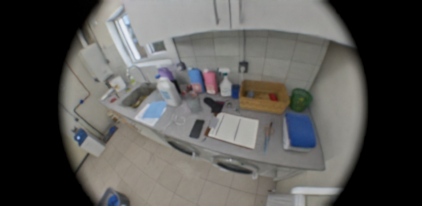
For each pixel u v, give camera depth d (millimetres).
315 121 571
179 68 951
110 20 858
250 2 276
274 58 666
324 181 333
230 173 1194
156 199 1007
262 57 696
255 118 695
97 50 1212
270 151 517
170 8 365
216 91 925
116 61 1334
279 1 238
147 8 379
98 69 1323
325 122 462
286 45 567
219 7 322
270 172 984
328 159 364
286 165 443
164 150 1539
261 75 801
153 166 1352
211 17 360
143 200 985
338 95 371
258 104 680
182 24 414
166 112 865
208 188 1093
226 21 356
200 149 947
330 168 328
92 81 1539
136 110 946
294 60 611
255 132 615
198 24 396
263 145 550
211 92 938
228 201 957
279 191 799
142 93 1425
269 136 582
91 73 1351
